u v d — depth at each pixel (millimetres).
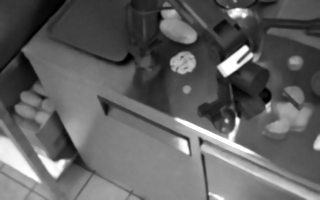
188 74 1410
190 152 1449
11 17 1519
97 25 1558
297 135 1259
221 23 1039
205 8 1026
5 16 1496
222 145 1299
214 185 1559
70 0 1608
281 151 1239
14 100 2316
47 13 1656
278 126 1249
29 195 2284
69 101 1675
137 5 1194
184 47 1467
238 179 1428
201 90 1373
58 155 2166
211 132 1295
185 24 1453
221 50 1016
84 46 1487
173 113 1343
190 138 1382
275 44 1430
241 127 1292
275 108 1311
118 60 1441
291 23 1433
